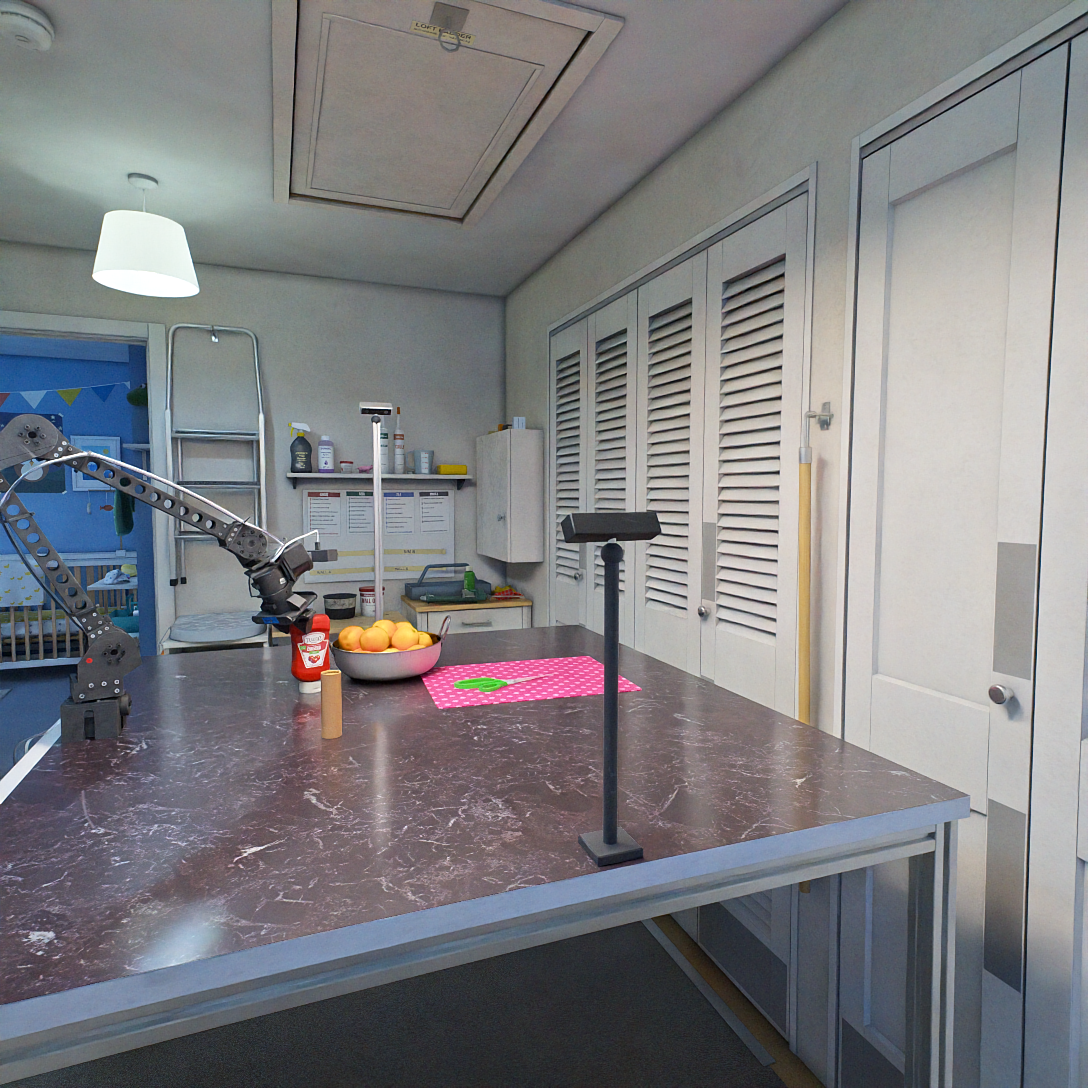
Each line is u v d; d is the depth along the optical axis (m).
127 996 0.651
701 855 0.870
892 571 1.413
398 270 3.229
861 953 1.503
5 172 2.287
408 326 3.498
